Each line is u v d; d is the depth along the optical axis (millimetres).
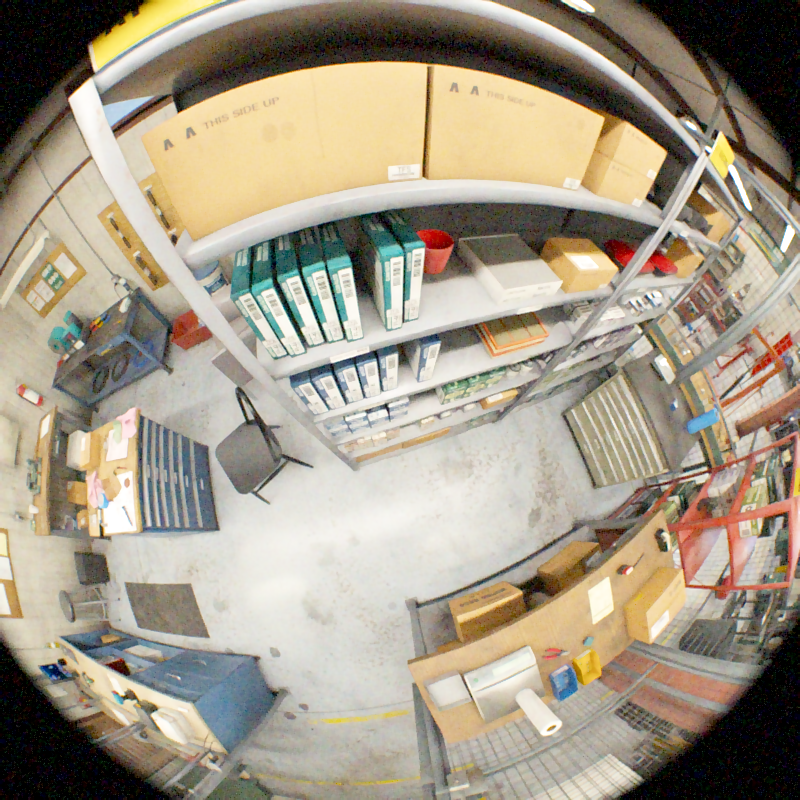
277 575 1558
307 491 1846
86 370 2056
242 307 405
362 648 1323
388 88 165
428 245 672
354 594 1522
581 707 763
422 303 634
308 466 1860
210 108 118
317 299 454
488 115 208
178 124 113
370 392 861
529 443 1978
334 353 574
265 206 266
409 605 1422
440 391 1195
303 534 1707
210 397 2177
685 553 694
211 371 2299
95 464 962
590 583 780
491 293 637
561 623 713
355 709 1028
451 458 1948
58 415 1208
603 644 607
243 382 1874
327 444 1118
